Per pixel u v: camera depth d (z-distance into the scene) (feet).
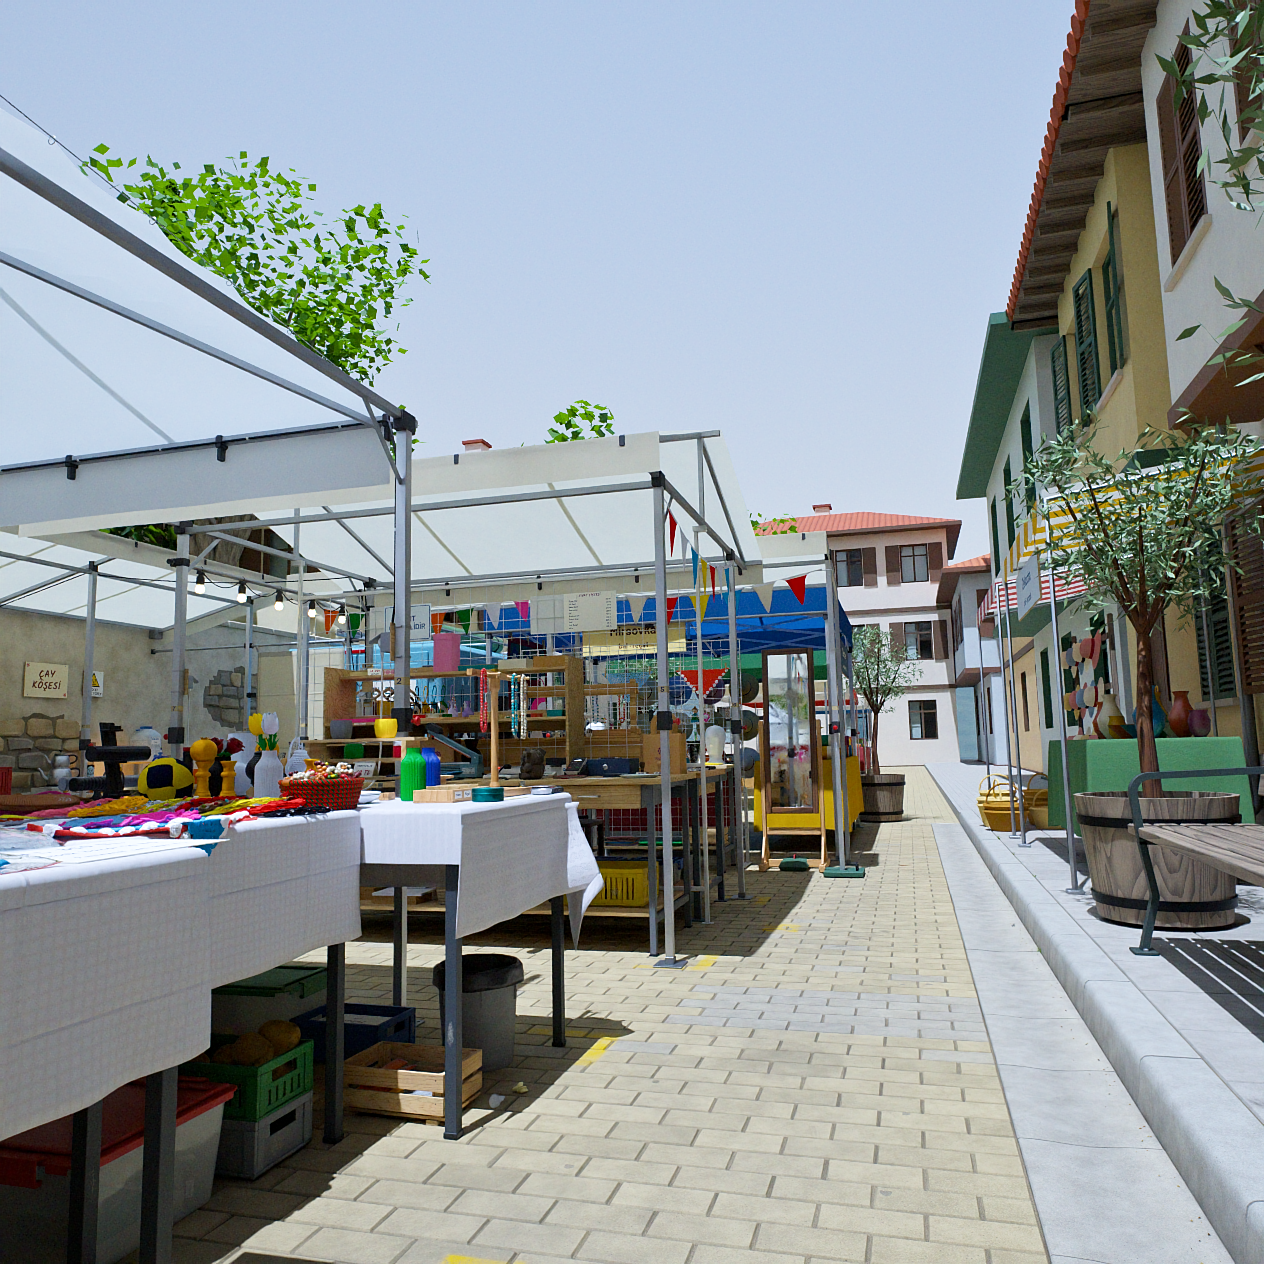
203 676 30.972
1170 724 17.289
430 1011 10.601
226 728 31.843
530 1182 6.348
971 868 21.559
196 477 11.936
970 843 26.648
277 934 6.422
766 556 21.202
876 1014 10.093
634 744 16.142
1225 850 8.673
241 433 11.730
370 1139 7.123
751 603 24.732
